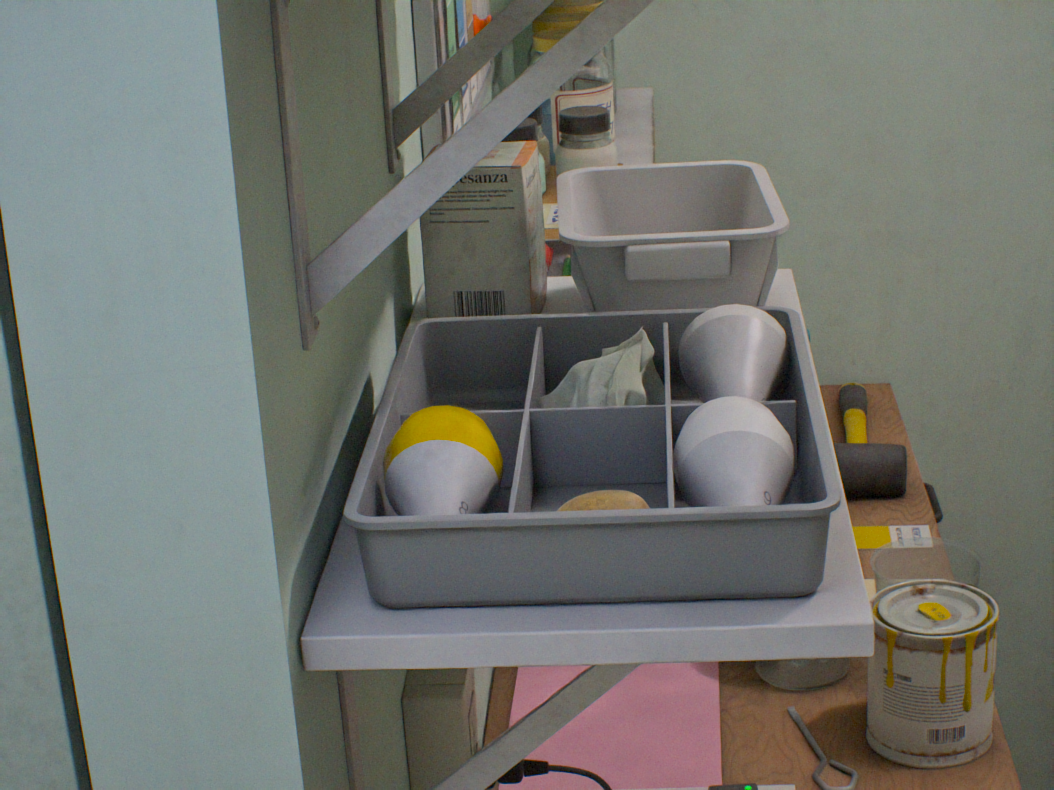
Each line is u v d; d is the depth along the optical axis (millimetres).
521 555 899
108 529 859
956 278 2457
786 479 953
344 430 1055
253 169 839
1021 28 2339
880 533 2069
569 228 1195
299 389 930
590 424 1023
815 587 904
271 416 862
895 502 2144
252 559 861
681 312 1146
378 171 1212
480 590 908
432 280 1280
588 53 893
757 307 1146
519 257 1266
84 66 785
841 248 2450
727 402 970
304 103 964
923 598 1671
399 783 1212
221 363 829
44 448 847
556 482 1035
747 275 1190
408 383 1094
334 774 985
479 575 904
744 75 2378
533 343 1156
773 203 1225
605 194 1330
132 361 830
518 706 1764
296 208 915
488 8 1880
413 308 1360
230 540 858
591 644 890
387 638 894
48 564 903
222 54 783
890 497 2157
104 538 861
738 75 2378
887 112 2385
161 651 880
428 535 896
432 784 1252
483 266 1271
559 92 1985
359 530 901
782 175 2420
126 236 810
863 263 2456
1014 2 2328
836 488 897
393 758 1191
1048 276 2449
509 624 898
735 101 2390
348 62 1105
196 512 854
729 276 1189
